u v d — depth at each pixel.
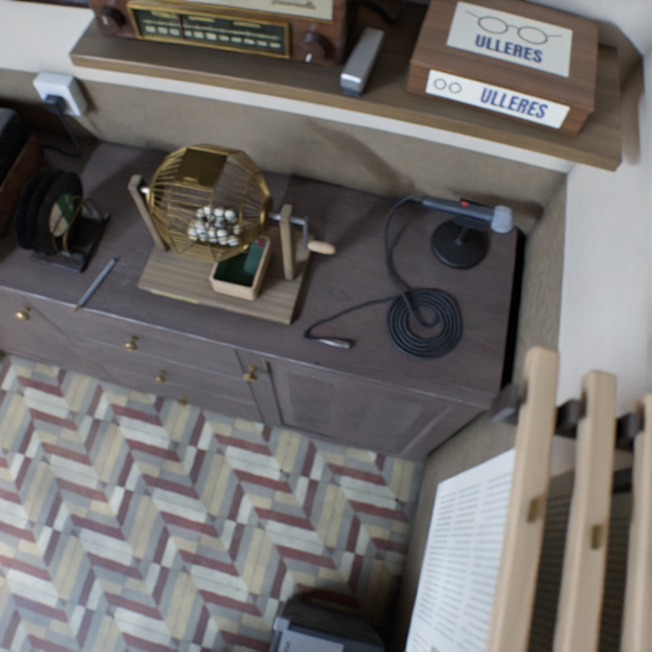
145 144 1.190
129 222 1.121
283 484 1.746
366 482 1.750
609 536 0.383
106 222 1.114
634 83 0.707
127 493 1.726
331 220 1.124
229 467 1.765
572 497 0.352
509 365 1.063
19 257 1.088
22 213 0.957
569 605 0.314
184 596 1.605
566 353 0.773
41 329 1.377
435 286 1.067
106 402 1.844
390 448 1.598
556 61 0.596
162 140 1.162
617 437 0.366
